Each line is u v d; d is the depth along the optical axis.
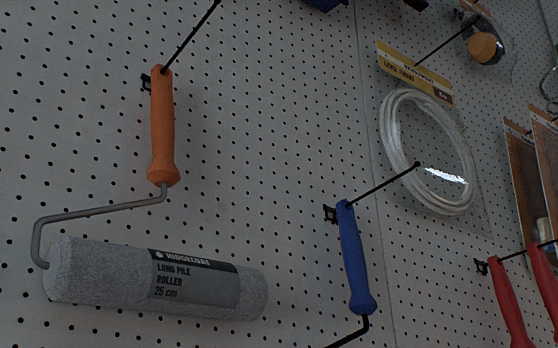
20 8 0.653
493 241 1.083
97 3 0.725
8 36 0.630
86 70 0.674
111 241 0.606
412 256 0.918
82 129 0.639
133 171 0.658
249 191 0.758
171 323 0.611
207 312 0.587
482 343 0.935
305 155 0.858
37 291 0.540
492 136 1.254
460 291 0.957
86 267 0.504
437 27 1.302
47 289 0.511
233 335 0.653
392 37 1.162
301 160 0.848
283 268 0.741
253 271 0.626
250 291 0.604
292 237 0.773
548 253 1.164
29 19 0.655
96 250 0.517
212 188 0.721
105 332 0.564
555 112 1.513
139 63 0.729
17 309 0.524
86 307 0.562
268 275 0.720
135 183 0.653
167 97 0.675
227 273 0.593
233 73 0.831
